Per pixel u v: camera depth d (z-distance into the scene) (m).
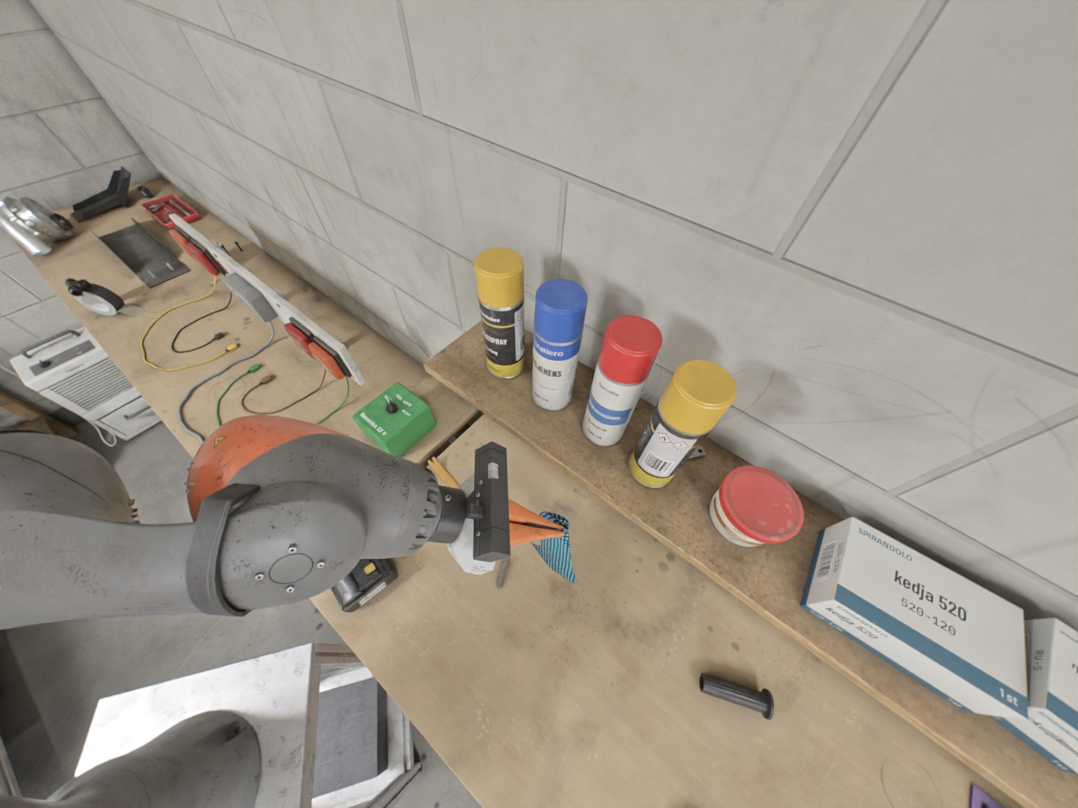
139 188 1.627
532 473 0.973
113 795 0.462
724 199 0.343
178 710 0.698
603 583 0.829
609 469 0.527
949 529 0.414
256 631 1.506
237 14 0.618
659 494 0.509
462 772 0.648
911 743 0.692
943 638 0.370
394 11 0.432
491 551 0.350
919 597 0.391
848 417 0.404
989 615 0.384
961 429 0.343
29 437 0.258
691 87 0.306
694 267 0.404
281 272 1.400
